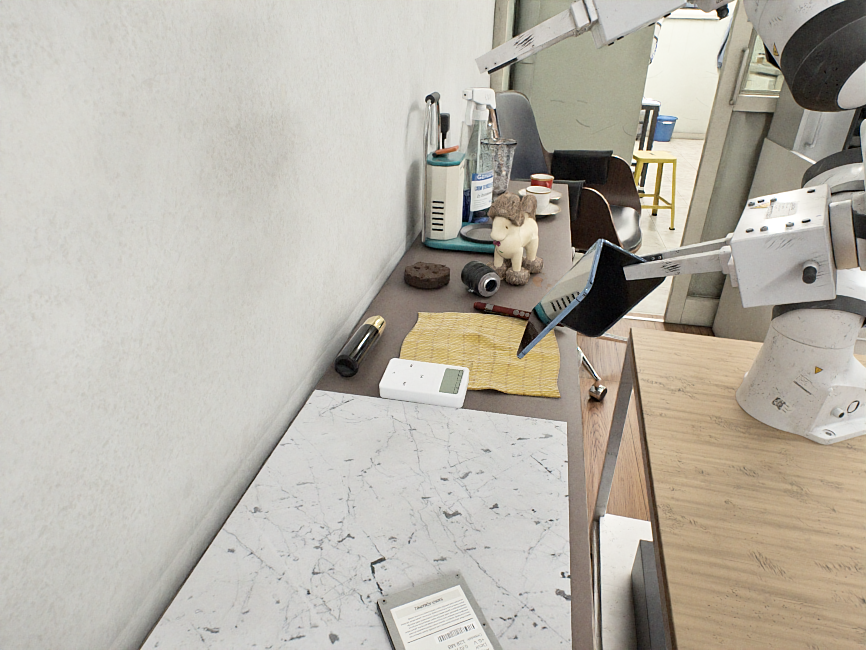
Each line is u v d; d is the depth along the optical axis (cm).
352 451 59.2
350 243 79.5
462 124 172.0
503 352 78.0
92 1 31.3
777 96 216.8
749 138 230.0
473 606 42.6
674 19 662.2
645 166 446.3
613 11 47.1
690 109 700.8
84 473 34.4
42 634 32.6
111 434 36.4
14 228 28.1
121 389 36.9
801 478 78.5
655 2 46.3
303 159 60.9
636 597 115.1
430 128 125.5
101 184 33.3
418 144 115.3
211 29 42.3
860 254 45.3
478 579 45.9
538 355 77.5
